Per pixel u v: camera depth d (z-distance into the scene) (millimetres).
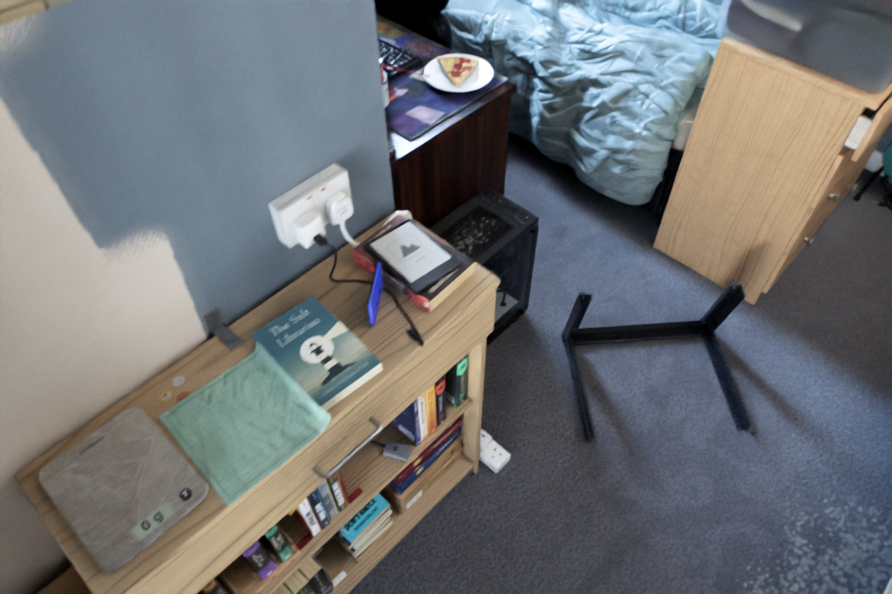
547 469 1909
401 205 1756
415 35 2011
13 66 692
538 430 1989
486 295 1218
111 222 884
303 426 1026
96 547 886
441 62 1865
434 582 1706
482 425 1999
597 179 2470
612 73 2286
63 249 852
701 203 2207
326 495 1315
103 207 863
